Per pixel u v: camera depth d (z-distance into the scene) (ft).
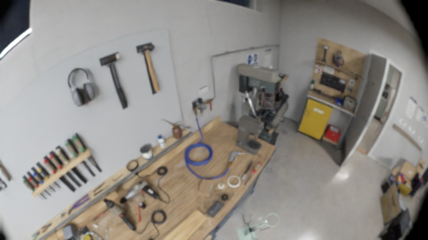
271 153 3.919
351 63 4.826
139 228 2.399
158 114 3.237
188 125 4.313
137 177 3.379
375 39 2.661
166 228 2.452
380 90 2.716
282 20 6.707
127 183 3.177
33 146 1.160
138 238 2.201
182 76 3.448
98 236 1.996
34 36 0.662
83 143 2.052
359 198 3.840
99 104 2.110
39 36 0.755
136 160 3.133
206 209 2.806
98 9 1.385
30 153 1.103
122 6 1.673
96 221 2.340
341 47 4.873
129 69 2.313
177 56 3.092
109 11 1.557
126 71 2.284
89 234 1.967
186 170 3.715
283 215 4.702
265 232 4.282
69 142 1.731
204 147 4.365
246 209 5.247
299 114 9.312
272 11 5.612
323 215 4.098
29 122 1.040
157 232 2.363
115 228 2.304
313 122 7.464
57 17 0.869
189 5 2.631
